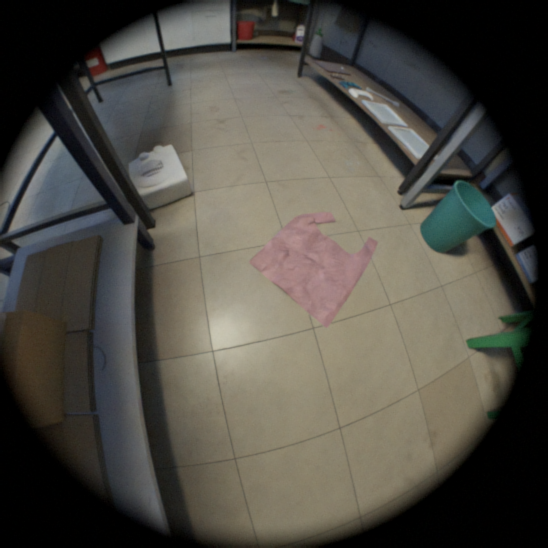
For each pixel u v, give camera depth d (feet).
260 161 2.828
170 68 4.849
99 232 1.604
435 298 2.109
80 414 0.998
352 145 3.239
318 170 2.834
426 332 1.931
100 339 1.246
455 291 2.168
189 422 1.500
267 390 1.660
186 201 2.442
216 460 1.382
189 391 1.610
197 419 1.517
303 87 4.328
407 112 3.268
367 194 2.713
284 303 1.992
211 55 5.545
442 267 2.303
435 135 2.976
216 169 2.709
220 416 1.544
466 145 2.588
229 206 2.438
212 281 2.039
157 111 3.473
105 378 1.143
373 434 1.507
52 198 2.421
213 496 1.241
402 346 1.862
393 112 3.037
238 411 1.572
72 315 1.237
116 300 1.373
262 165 2.791
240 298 1.987
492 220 1.729
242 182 2.621
